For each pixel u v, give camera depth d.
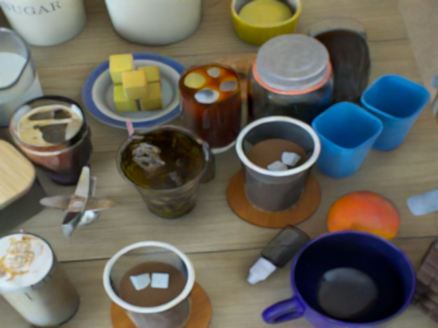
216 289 0.865
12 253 0.739
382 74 1.014
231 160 0.957
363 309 0.831
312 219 0.904
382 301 0.828
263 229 0.902
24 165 0.882
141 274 0.781
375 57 1.030
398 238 0.884
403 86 0.896
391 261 0.805
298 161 0.845
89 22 1.102
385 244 0.796
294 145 0.857
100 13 1.111
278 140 0.862
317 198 0.914
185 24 1.041
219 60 1.018
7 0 1.000
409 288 0.770
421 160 0.938
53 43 1.077
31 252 0.734
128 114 1.000
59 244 0.910
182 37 1.062
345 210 0.829
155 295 0.771
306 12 1.083
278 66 0.813
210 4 1.105
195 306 0.851
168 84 1.022
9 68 0.979
